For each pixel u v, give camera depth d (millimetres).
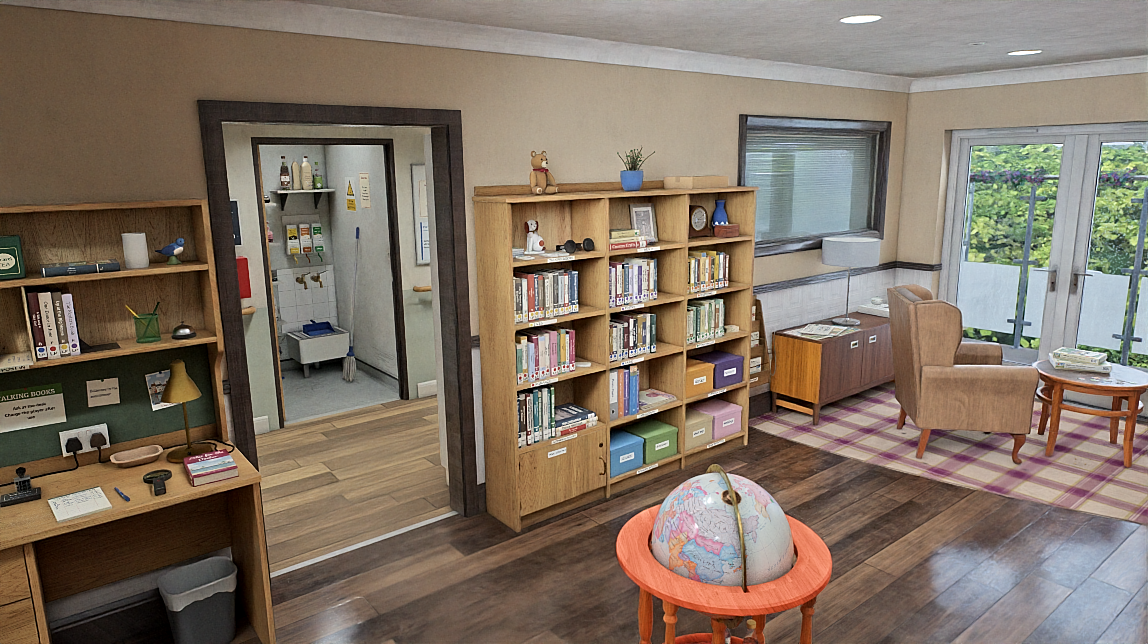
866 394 5852
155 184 2788
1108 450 4668
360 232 6300
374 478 4413
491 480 3877
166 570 3017
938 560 3425
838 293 5878
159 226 2787
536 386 3794
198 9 2775
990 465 4464
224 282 2976
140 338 2747
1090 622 2953
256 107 2954
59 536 2697
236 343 3040
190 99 2819
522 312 3598
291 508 4038
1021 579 3261
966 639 2859
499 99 3670
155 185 2789
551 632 2936
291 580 3332
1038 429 4951
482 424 3897
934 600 3115
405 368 5834
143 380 2827
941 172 5986
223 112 2881
